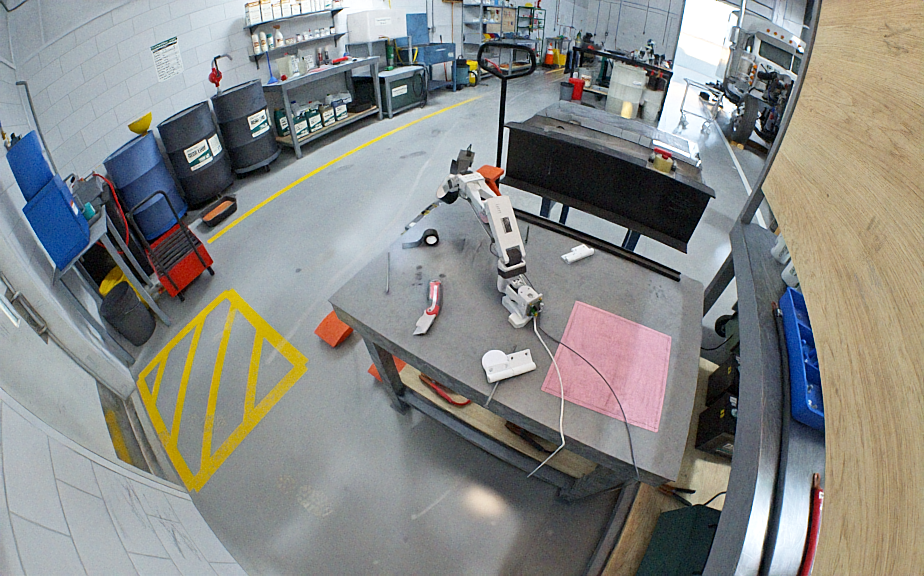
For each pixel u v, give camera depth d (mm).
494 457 1181
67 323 714
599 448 518
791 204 503
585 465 974
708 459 930
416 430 1253
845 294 267
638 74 3939
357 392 1359
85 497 283
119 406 986
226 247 2062
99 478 403
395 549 902
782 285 608
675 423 539
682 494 852
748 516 274
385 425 1261
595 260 872
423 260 855
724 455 905
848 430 177
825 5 221
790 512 250
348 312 728
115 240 1401
